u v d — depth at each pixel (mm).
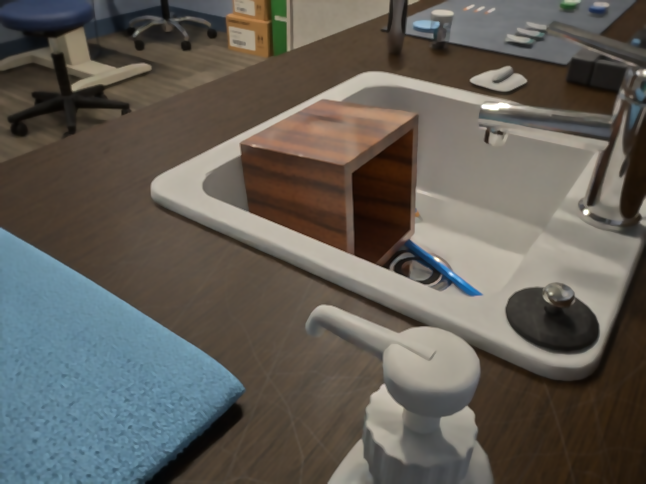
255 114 683
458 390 138
